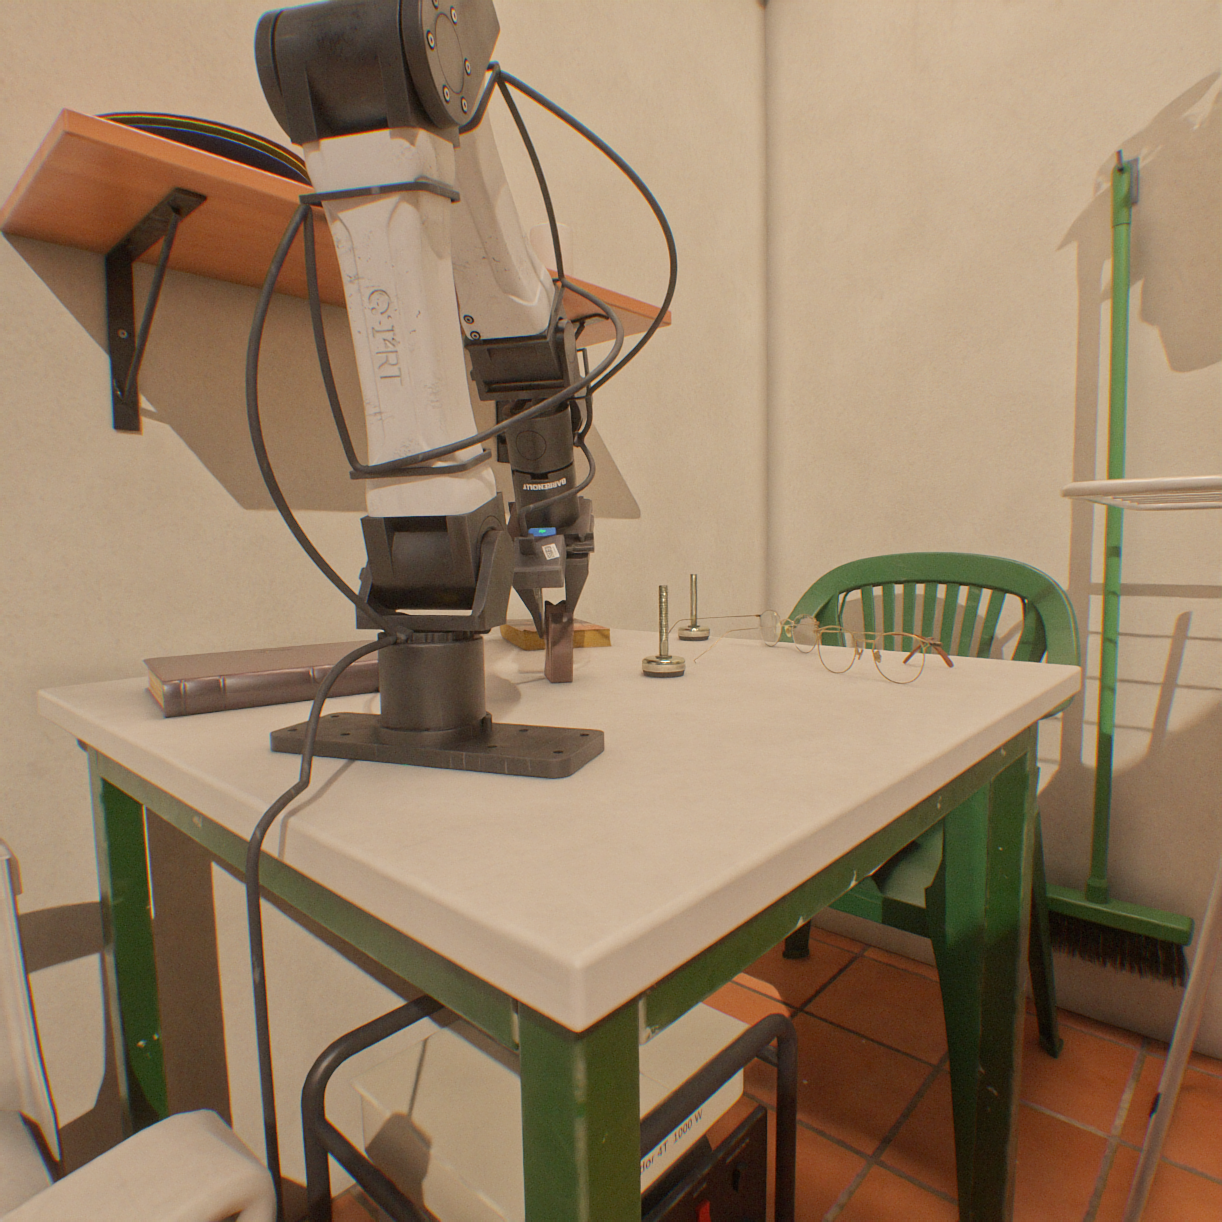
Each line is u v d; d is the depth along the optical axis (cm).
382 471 42.9
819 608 149.2
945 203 140.2
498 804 36.7
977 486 140.4
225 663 64.8
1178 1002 124.2
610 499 132.0
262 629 88.8
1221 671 117.8
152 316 70.7
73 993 75.8
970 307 138.8
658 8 135.7
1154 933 119.0
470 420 45.8
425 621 44.3
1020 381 134.2
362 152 37.5
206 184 61.1
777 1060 81.2
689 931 26.8
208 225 69.0
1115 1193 96.0
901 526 150.4
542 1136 29.0
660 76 136.9
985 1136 77.0
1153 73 117.4
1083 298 126.7
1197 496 93.5
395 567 45.3
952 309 140.9
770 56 161.4
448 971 32.5
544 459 64.8
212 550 84.3
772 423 167.8
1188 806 121.8
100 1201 23.8
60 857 74.6
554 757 40.9
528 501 67.3
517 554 62.8
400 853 30.9
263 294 37.1
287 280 83.9
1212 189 113.8
